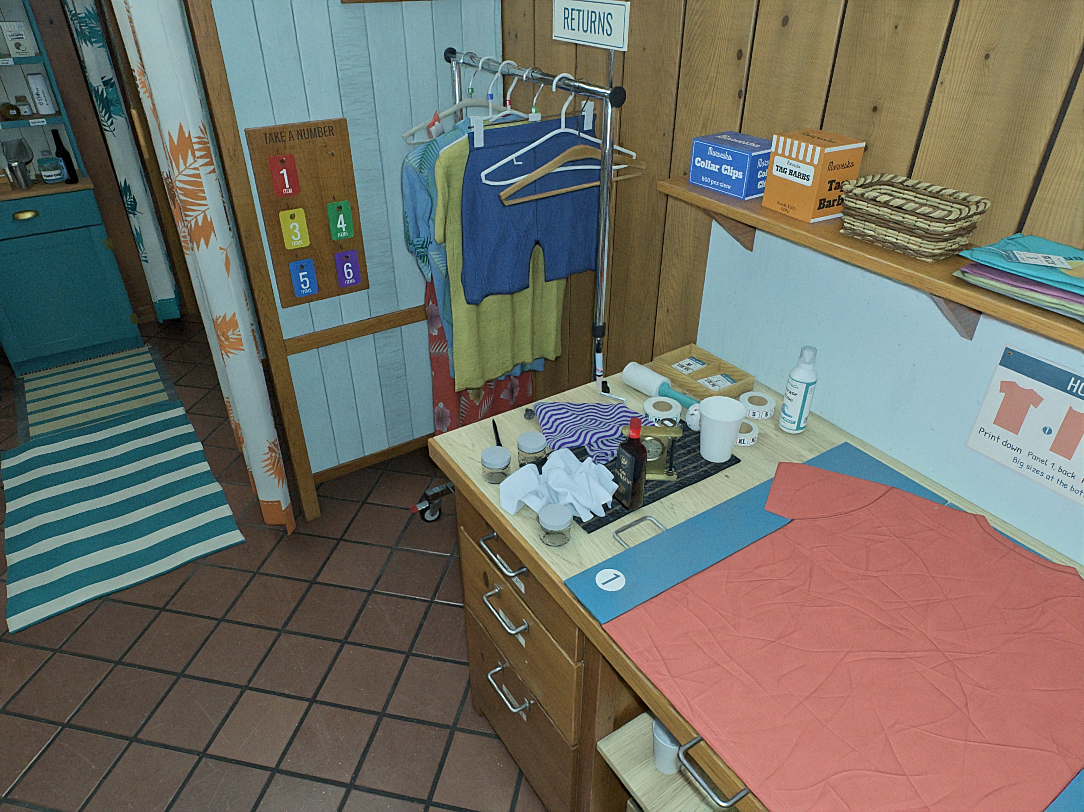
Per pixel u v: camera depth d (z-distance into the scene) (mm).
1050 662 1005
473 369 2027
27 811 1740
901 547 1194
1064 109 1056
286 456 2940
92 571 2391
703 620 1064
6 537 2518
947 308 1140
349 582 2364
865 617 1070
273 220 2061
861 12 1257
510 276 1830
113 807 1749
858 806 836
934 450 1362
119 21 2098
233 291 1920
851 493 1310
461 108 1953
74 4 2981
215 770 1828
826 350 1502
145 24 1611
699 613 1075
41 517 2598
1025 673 989
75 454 2923
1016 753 892
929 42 1178
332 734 1912
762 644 1028
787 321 1566
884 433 1443
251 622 2224
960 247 1153
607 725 1331
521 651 1471
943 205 1237
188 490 2734
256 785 1796
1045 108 1070
